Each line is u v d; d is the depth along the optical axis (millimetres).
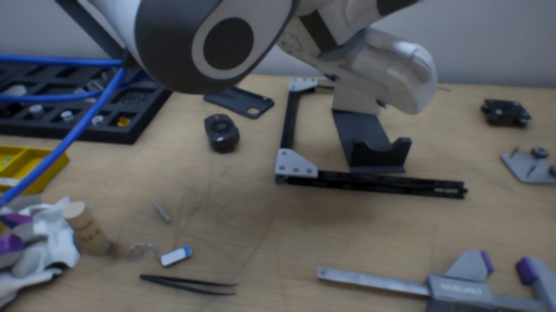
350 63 288
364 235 392
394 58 255
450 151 520
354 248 377
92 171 490
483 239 385
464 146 531
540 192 446
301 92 686
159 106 629
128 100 634
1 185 438
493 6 616
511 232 393
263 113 615
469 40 664
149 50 162
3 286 320
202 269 357
